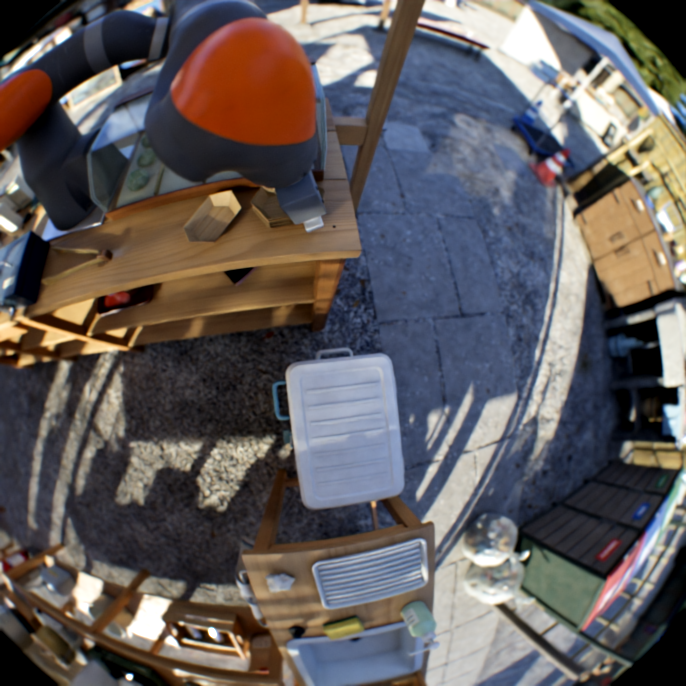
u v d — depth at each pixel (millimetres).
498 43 3025
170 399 1175
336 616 460
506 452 1304
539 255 1568
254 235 441
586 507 1023
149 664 288
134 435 1133
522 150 1788
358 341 1319
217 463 1160
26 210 389
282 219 408
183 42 126
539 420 1368
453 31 1734
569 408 1401
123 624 562
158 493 1086
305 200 325
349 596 473
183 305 801
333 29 1977
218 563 1058
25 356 925
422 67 1900
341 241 455
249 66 107
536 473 1303
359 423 660
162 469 1110
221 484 1138
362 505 1193
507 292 1480
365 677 414
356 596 470
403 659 479
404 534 517
